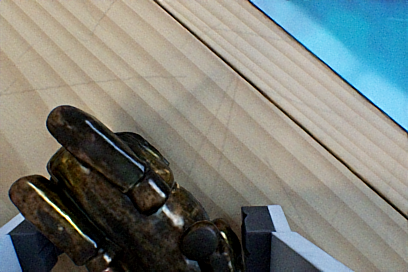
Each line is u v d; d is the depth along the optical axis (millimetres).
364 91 117
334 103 119
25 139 118
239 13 124
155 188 76
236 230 113
